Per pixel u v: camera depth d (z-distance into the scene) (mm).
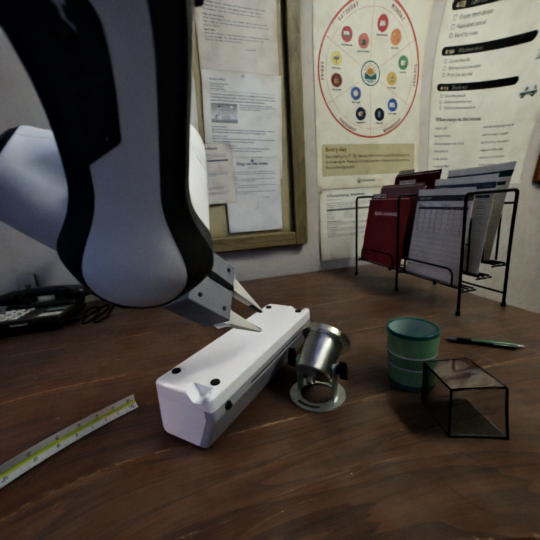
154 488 391
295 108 1290
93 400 577
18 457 451
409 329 597
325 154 1405
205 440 436
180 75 134
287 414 510
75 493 404
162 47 125
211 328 877
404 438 443
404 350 529
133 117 138
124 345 803
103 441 474
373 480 382
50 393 612
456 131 1579
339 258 1527
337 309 962
